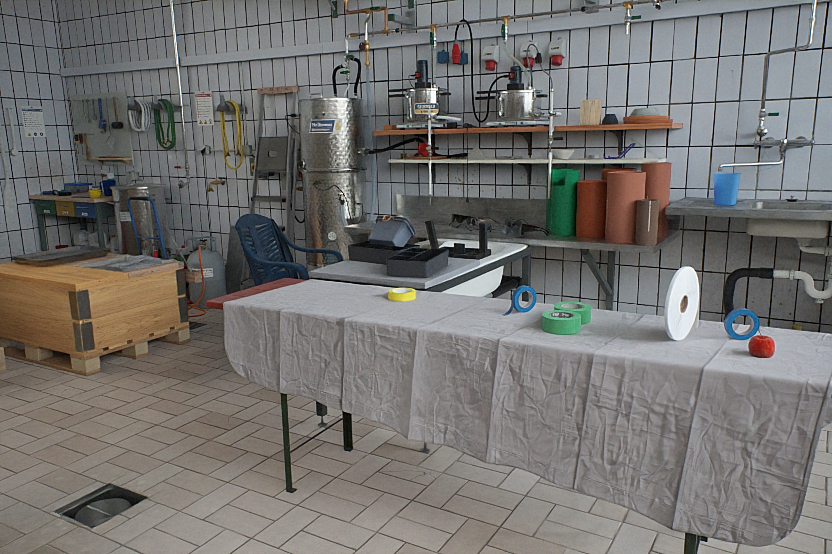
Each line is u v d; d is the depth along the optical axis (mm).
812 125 3769
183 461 3063
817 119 3752
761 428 1819
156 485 2860
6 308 4509
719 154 4028
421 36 4809
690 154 4108
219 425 3433
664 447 1953
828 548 2361
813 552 2341
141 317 4483
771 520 1851
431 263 2997
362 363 2425
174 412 3609
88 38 6722
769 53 3646
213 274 5686
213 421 3482
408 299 2685
